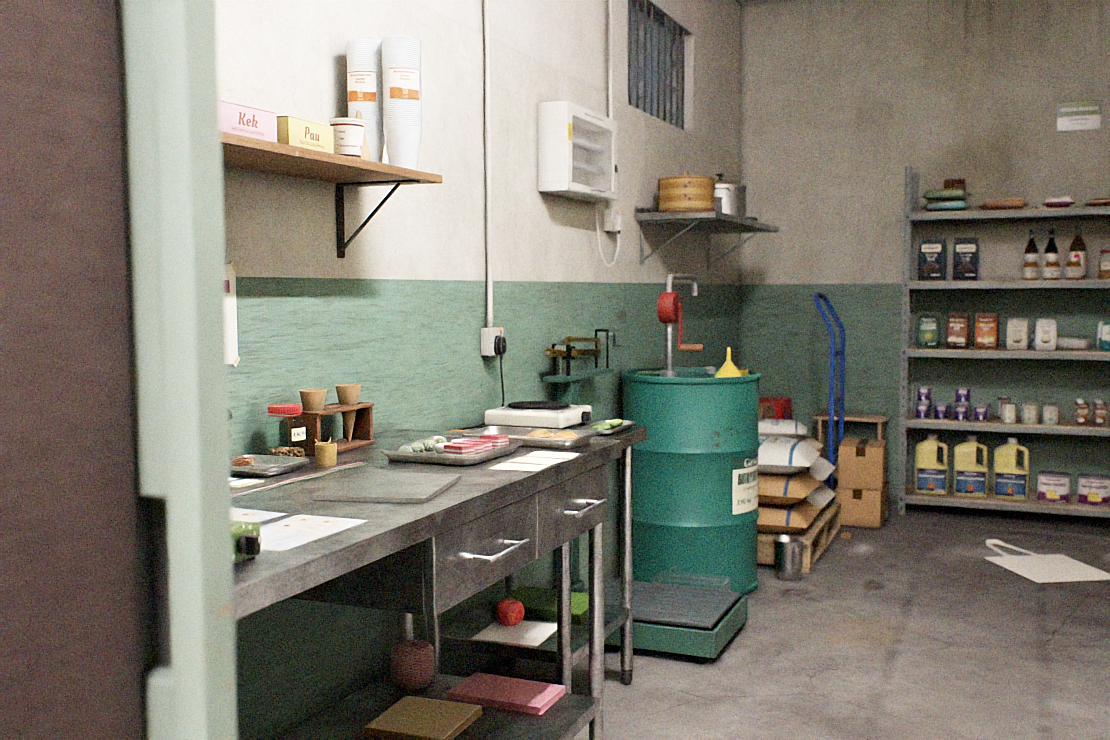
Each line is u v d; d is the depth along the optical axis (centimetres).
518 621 312.2
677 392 419.8
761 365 645.1
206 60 77.3
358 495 190.3
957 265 578.7
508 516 208.5
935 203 568.8
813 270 629.4
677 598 381.3
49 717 72.4
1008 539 527.6
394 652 272.2
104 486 76.1
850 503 555.5
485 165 335.1
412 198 296.4
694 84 549.4
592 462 247.8
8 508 68.9
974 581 452.2
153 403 78.8
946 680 338.2
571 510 238.3
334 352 264.3
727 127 613.3
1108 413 575.6
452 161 316.7
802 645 371.3
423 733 239.6
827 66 618.0
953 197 566.0
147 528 82.7
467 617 321.2
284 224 245.2
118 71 76.3
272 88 240.1
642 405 428.7
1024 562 481.9
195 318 76.9
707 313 582.2
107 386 76.1
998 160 587.2
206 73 77.3
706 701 321.1
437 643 301.7
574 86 401.2
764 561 474.0
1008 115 583.7
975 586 444.6
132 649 79.0
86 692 75.2
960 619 400.4
